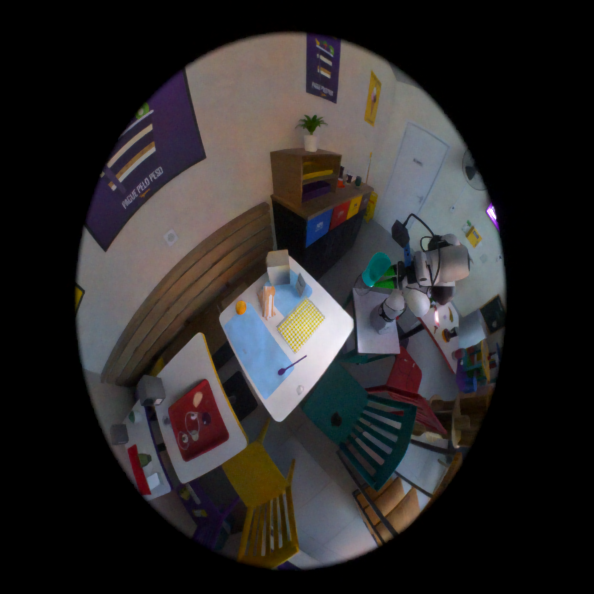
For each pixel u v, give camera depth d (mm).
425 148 687
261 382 522
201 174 469
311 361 563
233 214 795
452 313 600
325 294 716
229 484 638
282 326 633
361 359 1016
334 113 610
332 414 682
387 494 363
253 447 590
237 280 1138
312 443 884
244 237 911
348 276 1696
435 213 1135
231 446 385
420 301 369
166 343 867
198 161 404
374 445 404
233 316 665
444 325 566
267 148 619
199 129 296
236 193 708
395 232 237
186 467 282
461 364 824
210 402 466
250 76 211
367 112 678
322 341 602
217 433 403
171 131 201
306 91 394
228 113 325
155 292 549
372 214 2361
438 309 633
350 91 445
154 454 247
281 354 578
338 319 648
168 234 504
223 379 1151
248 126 444
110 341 317
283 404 483
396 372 748
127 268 350
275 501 388
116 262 269
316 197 849
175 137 236
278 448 869
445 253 159
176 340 875
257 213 846
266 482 475
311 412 698
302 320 641
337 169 742
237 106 320
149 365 757
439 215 1077
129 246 318
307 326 627
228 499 542
